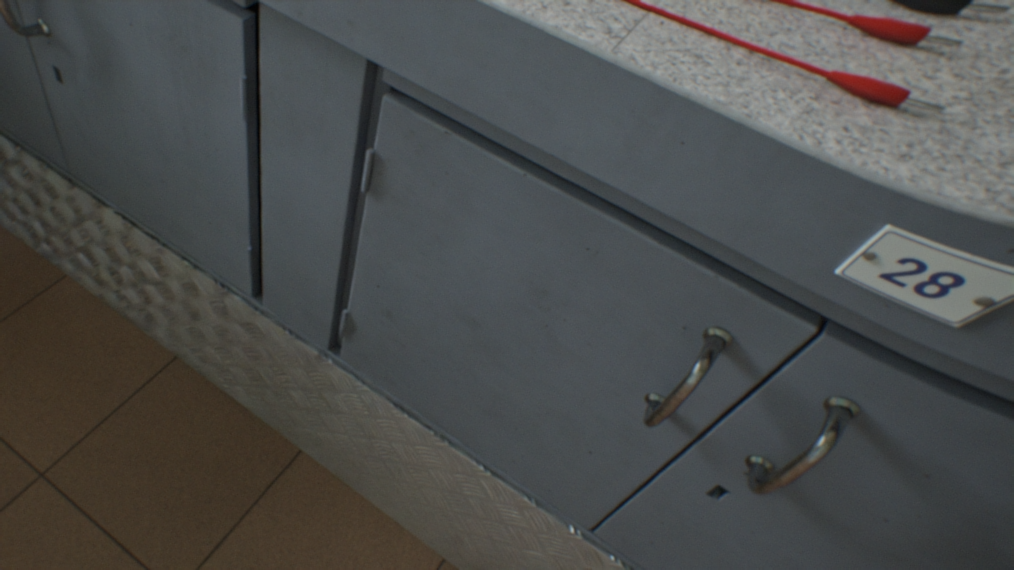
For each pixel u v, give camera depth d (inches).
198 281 38.81
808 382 18.96
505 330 25.32
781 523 22.98
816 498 21.40
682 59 15.94
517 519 33.71
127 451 44.07
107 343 48.86
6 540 39.80
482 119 20.03
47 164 41.76
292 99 24.47
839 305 17.06
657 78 15.29
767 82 15.77
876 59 16.95
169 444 44.72
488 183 21.40
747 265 17.87
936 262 14.26
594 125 16.93
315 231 28.74
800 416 19.83
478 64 17.83
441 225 23.86
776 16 17.91
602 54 15.69
